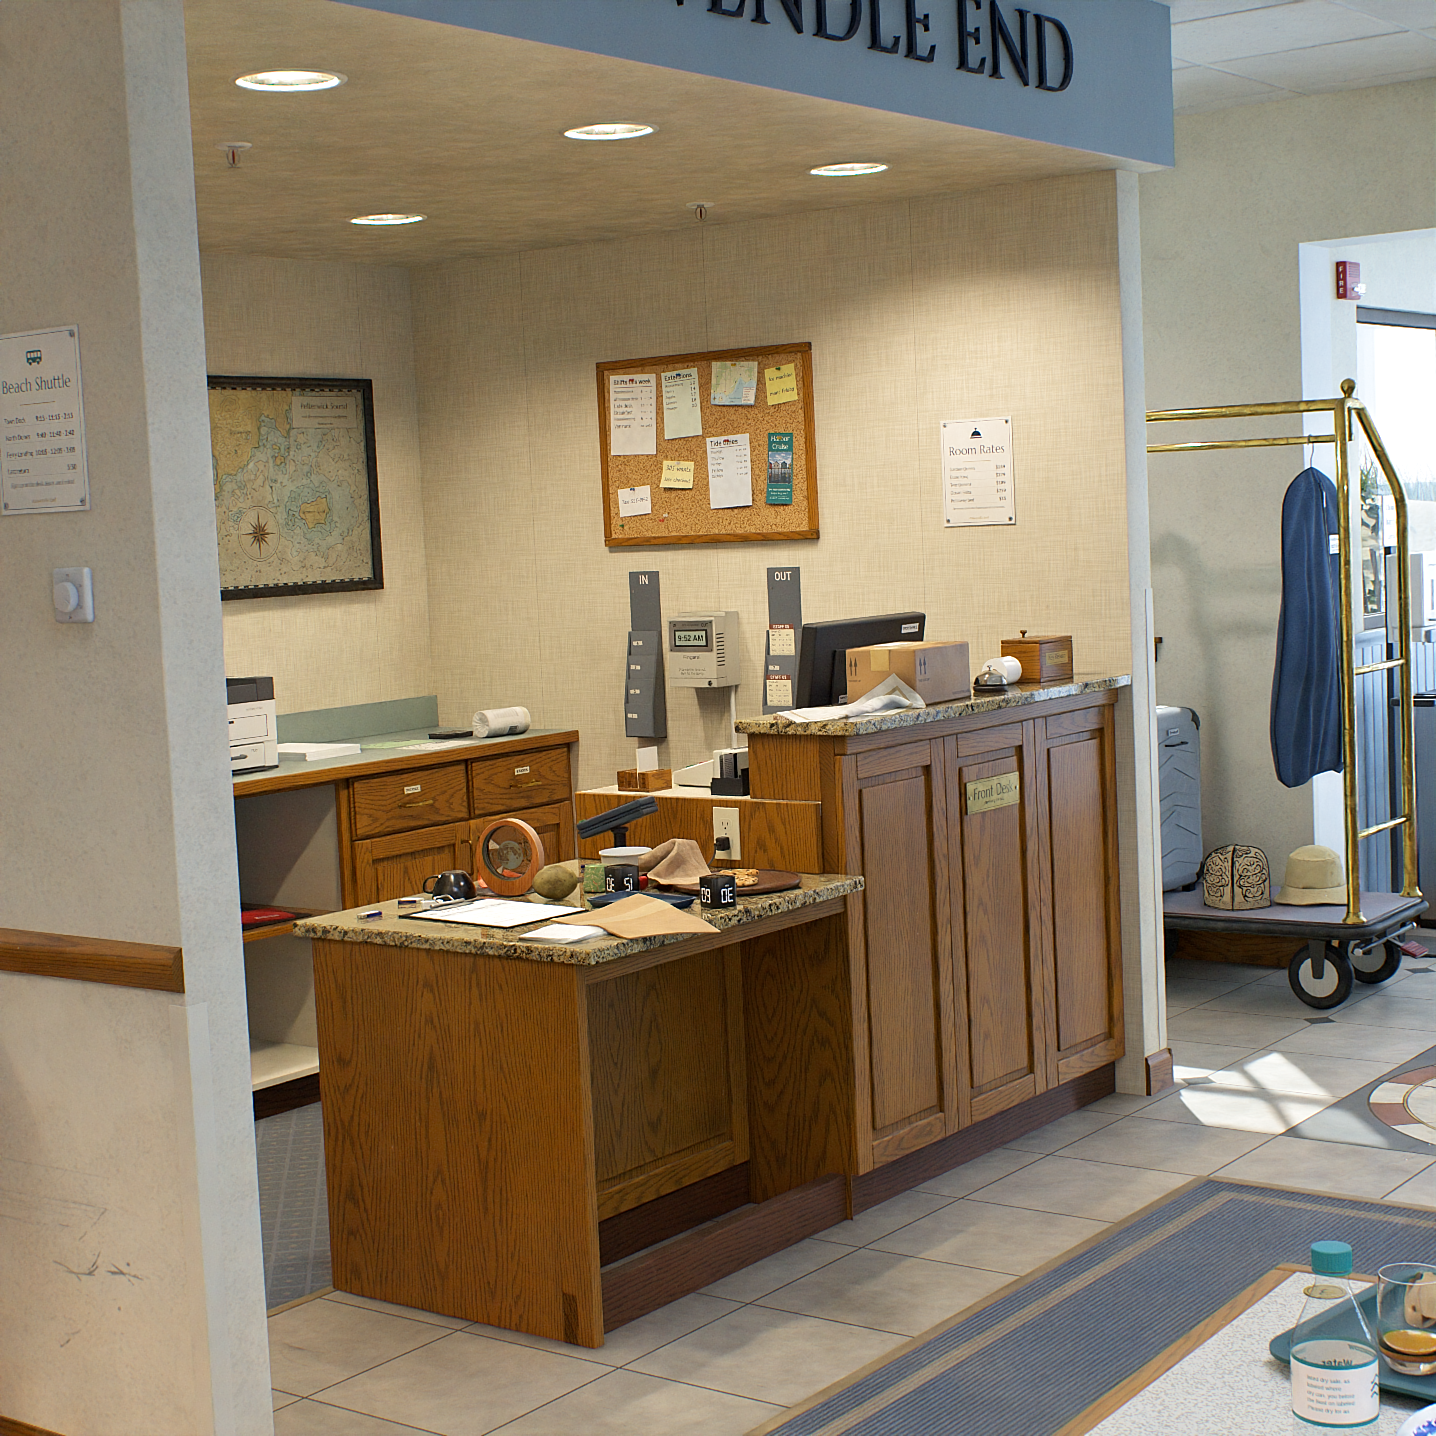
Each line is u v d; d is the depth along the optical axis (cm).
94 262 352.0
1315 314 749.9
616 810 518.6
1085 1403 403.4
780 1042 520.5
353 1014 471.5
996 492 617.5
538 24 400.8
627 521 691.7
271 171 528.7
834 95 471.7
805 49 463.5
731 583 672.7
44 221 358.1
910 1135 527.7
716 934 470.4
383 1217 471.8
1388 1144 552.9
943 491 627.1
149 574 351.1
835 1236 502.5
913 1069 529.0
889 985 520.7
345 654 717.1
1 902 380.6
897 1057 523.7
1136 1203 516.0
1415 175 714.9
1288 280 742.2
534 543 716.1
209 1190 359.1
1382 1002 704.5
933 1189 533.7
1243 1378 211.2
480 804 680.8
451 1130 457.9
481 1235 455.7
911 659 529.3
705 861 526.2
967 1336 438.5
